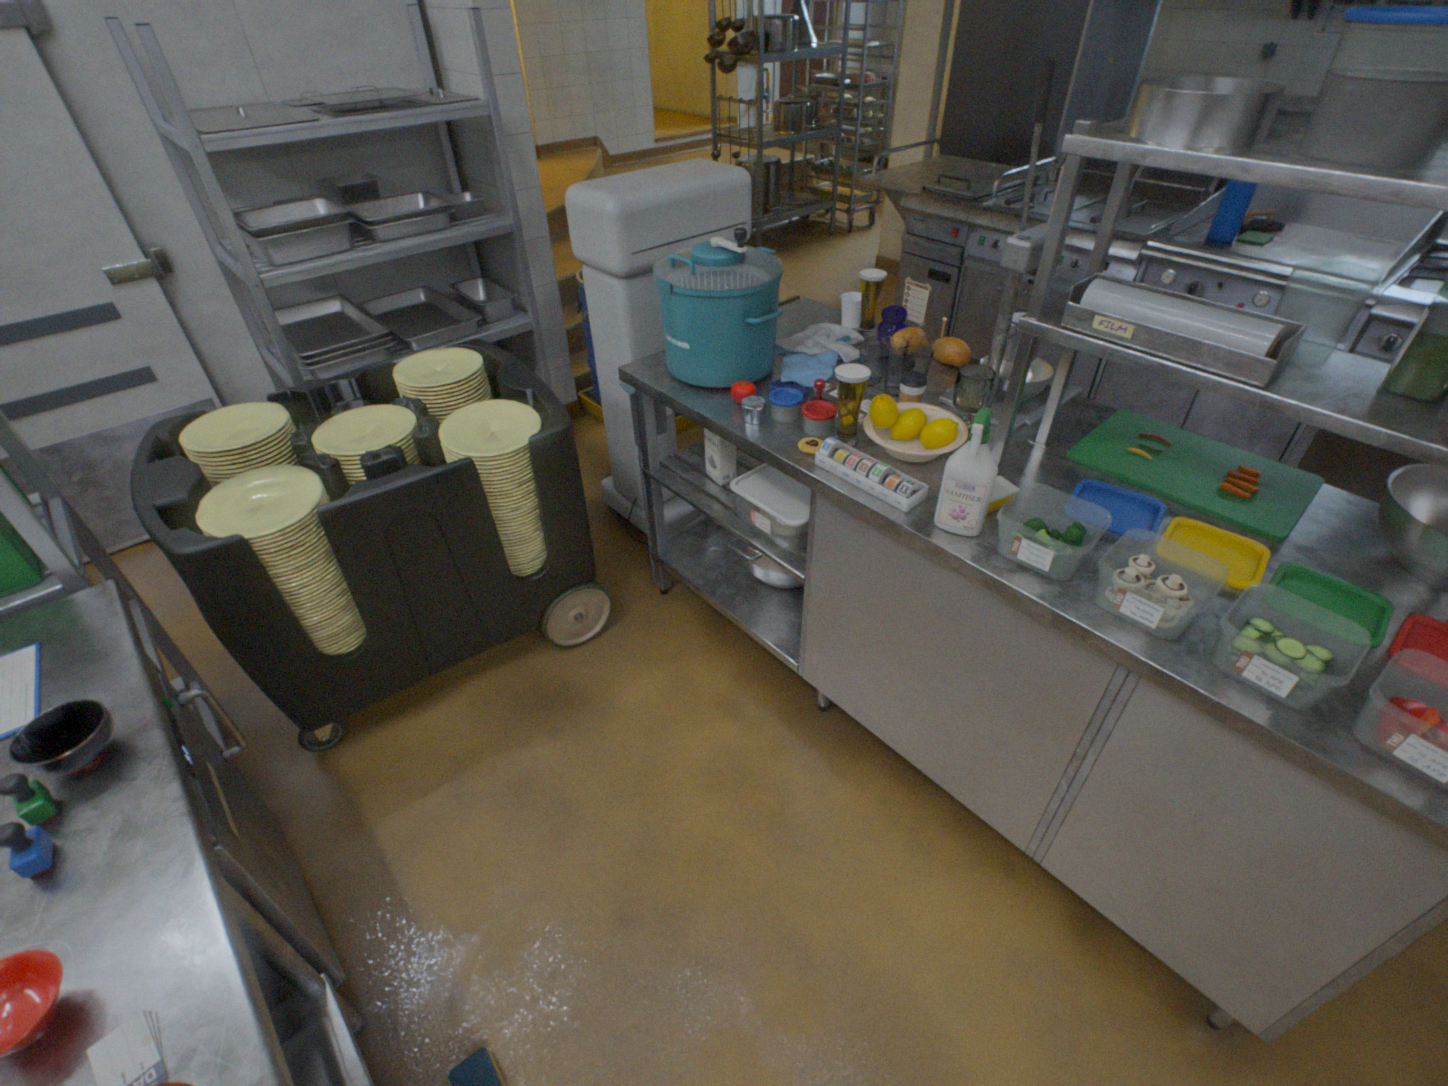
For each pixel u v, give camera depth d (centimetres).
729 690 226.0
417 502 179.9
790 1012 156.5
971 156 450.3
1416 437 100.4
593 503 305.6
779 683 228.0
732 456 214.3
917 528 145.1
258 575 165.6
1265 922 125.5
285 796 199.1
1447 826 94.2
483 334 289.7
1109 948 165.8
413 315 305.9
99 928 91.1
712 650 239.3
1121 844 143.2
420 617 199.2
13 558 139.4
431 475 178.5
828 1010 156.7
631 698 224.1
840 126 549.6
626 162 604.1
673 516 274.5
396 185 296.3
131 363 257.9
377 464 186.6
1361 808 104.4
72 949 89.2
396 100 250.3
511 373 219.1
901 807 194.1
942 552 140.9
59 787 107.0
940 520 143.5
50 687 122.1
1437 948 164.9
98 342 249.1
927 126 459.9
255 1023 82.7
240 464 193.0
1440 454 98.9
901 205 358.5
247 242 251.9
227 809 136.1
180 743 126.3
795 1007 157.2
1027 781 155.9
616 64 560.5
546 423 195.2
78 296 240.1
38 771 103.9
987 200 341.6
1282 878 119.2
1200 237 295.1
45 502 170.1
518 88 273.7
